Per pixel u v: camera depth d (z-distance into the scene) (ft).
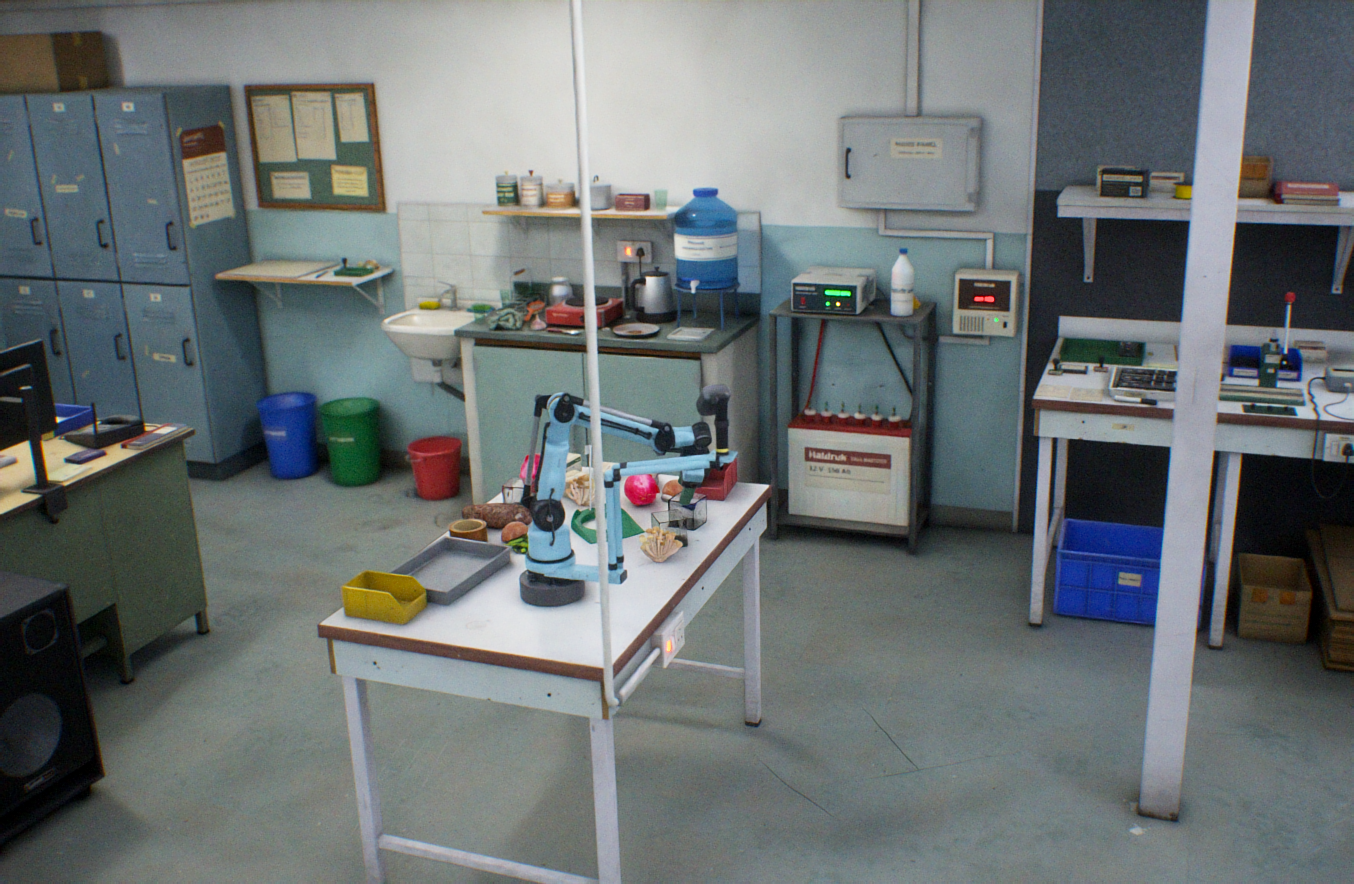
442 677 10.091
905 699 14.047
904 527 17.826
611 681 9.443
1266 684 14.128
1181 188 15.386
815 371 18.550
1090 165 16.555
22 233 20.886
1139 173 15.455
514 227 19.543
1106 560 15.431
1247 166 15.244
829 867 11.374
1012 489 18.135
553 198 18.554
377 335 20.953
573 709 9.754
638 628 10.104
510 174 19.334
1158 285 16.698
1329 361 15.824
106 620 14.626
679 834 11.884
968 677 14.460
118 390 21.152
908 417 18.344
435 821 12.171
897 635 15.452
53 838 12.057
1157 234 16.523
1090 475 17.708
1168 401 14.460
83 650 14.408
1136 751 12.963
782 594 16.597
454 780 12.809
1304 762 12.690
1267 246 16.126
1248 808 12.008
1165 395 14.471
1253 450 14.070
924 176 16.936
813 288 17.079
